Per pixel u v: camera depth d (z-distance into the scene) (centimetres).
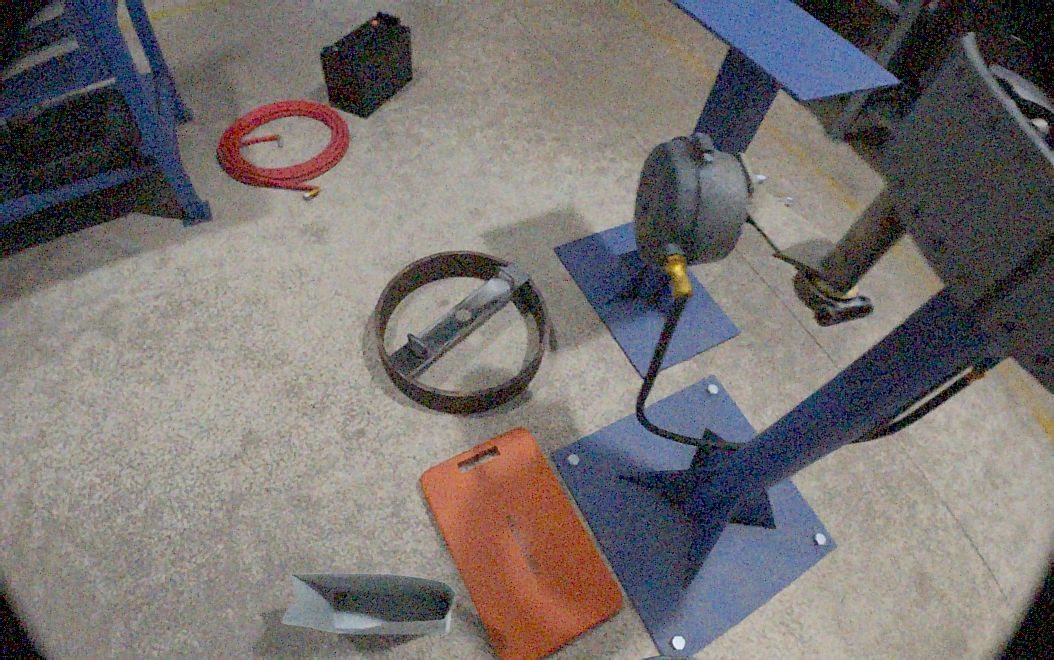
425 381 127.8
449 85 198.9
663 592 105.3
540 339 136.1
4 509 96.9
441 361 131.3
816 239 66.8
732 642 101.7
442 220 158.4
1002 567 114.0
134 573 95.8
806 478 124.0
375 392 124.7
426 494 109.3
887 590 109.8
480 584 100.4
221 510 105.4
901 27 166.5
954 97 34.4
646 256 73.6
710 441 104.7
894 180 41.1
